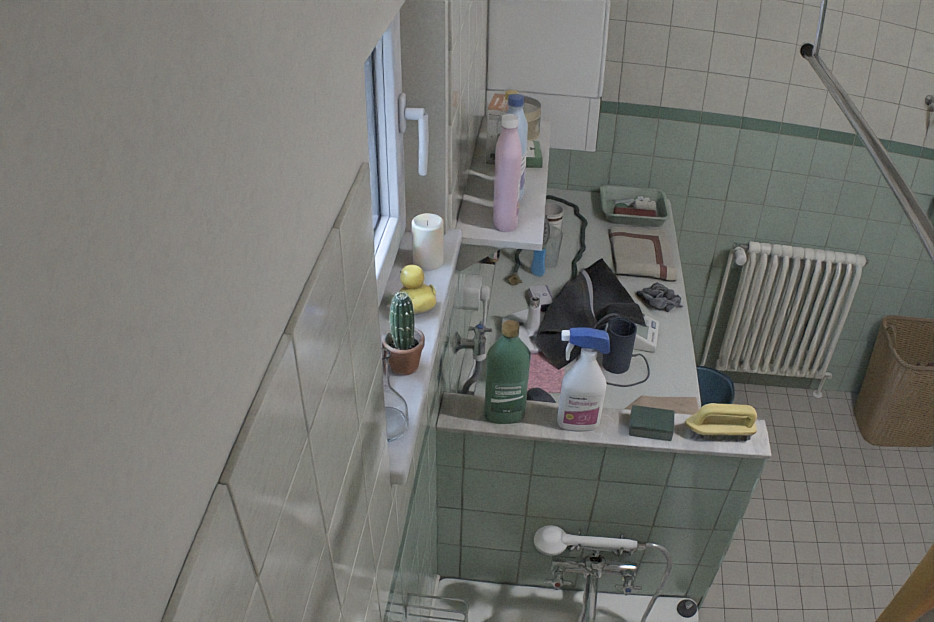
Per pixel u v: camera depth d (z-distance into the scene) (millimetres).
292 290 639
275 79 544
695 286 3155
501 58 2151
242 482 533
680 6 2454
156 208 391
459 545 1980
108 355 356
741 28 2459
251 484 552
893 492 2905
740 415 1613
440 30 1361
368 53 812
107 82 326
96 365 345
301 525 693
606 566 1834
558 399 2116
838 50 2427
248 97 498
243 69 483
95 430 348
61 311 312
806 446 3133
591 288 2457
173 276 420
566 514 1838
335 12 672
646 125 2754
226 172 478
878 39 2363
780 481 2995
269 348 594
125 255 364
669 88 2649
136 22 342
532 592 2035
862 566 2641
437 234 1495
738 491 1710
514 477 1778
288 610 667
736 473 1675
